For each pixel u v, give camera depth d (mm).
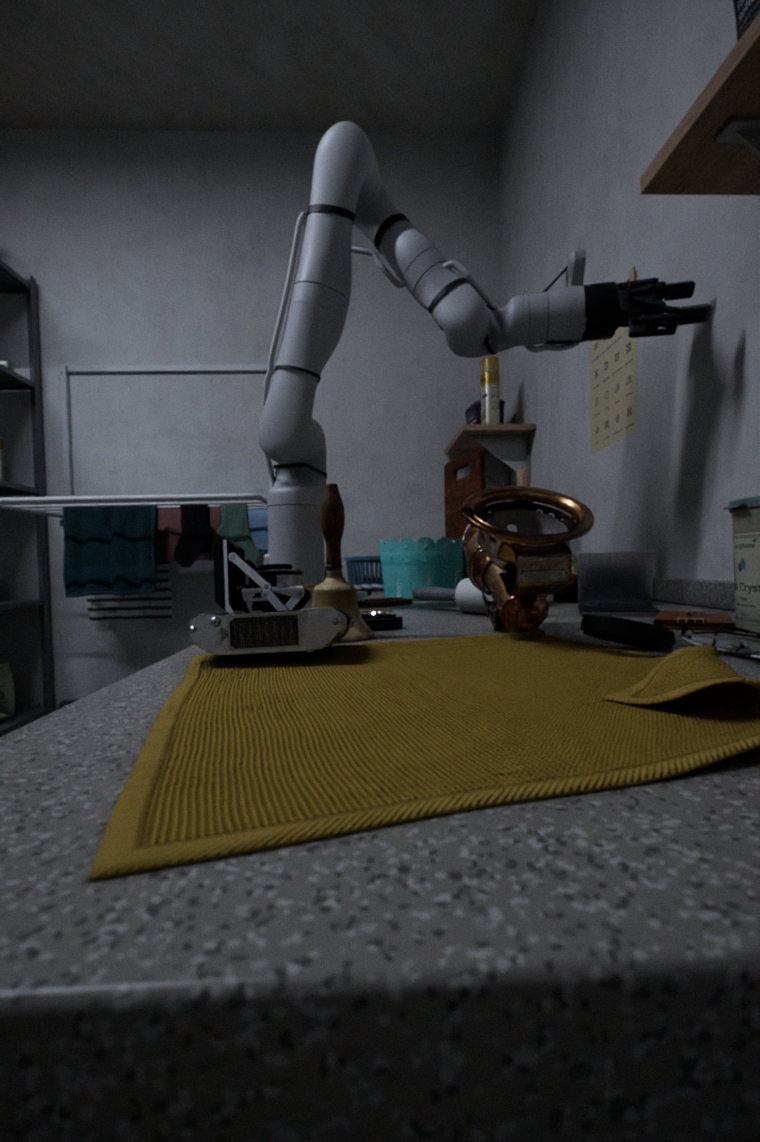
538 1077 101
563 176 1350
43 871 138
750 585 478
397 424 1955
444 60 1651
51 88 1715
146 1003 98
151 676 385
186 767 203
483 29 1558
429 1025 99
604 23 1113
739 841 144
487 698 298
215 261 1910
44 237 1882
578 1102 101
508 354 1883
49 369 1895
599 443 1181
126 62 1633
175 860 139
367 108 1819
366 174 816
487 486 1976
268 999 98
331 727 251
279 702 300
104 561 1638
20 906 124
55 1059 97
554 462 1461
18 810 173
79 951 109
